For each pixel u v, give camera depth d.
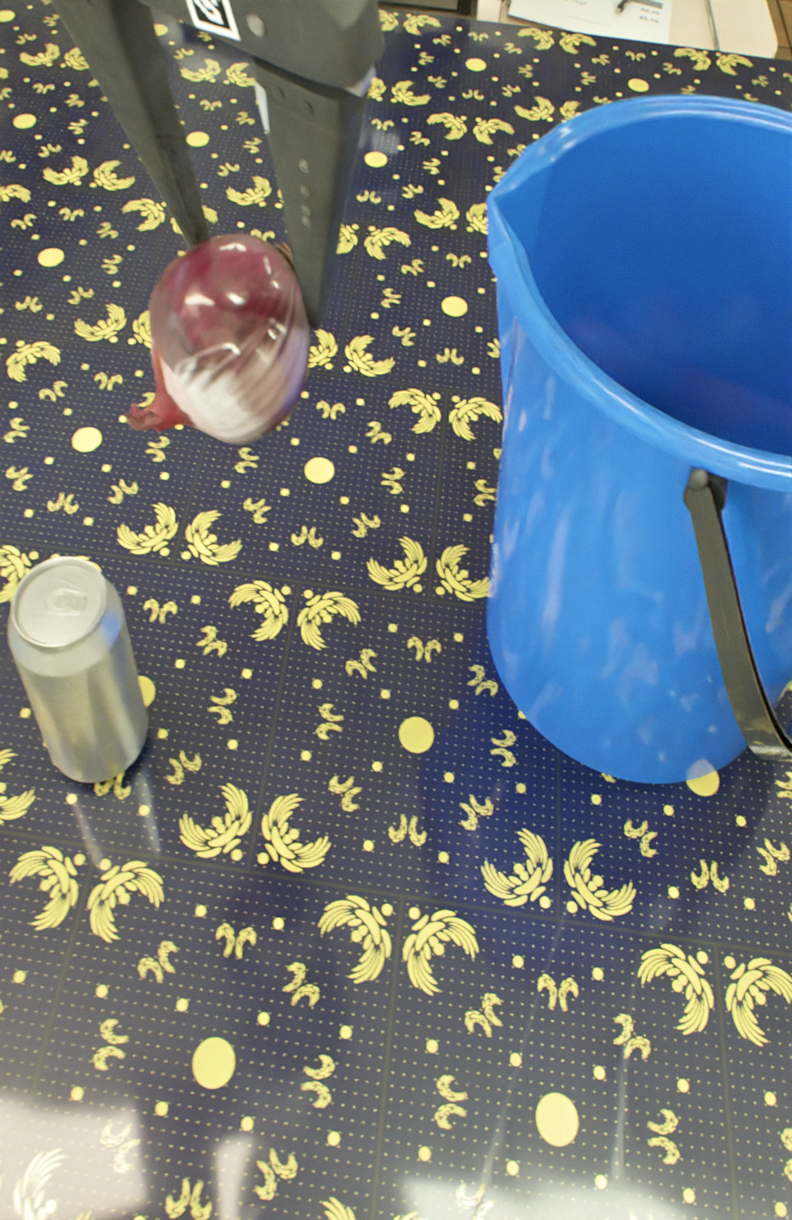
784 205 0.580
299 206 0.366
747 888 0.597
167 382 0.430
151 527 0.729
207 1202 0.496
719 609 0.437
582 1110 0.526
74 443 0.772
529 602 0.584
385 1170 0.507
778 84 1.122
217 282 0.410
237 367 0.413
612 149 0.560
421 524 0.741
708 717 0.571
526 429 0.519
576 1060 0.540
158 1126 0.514
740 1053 0.545
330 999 0.552
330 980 0.558
